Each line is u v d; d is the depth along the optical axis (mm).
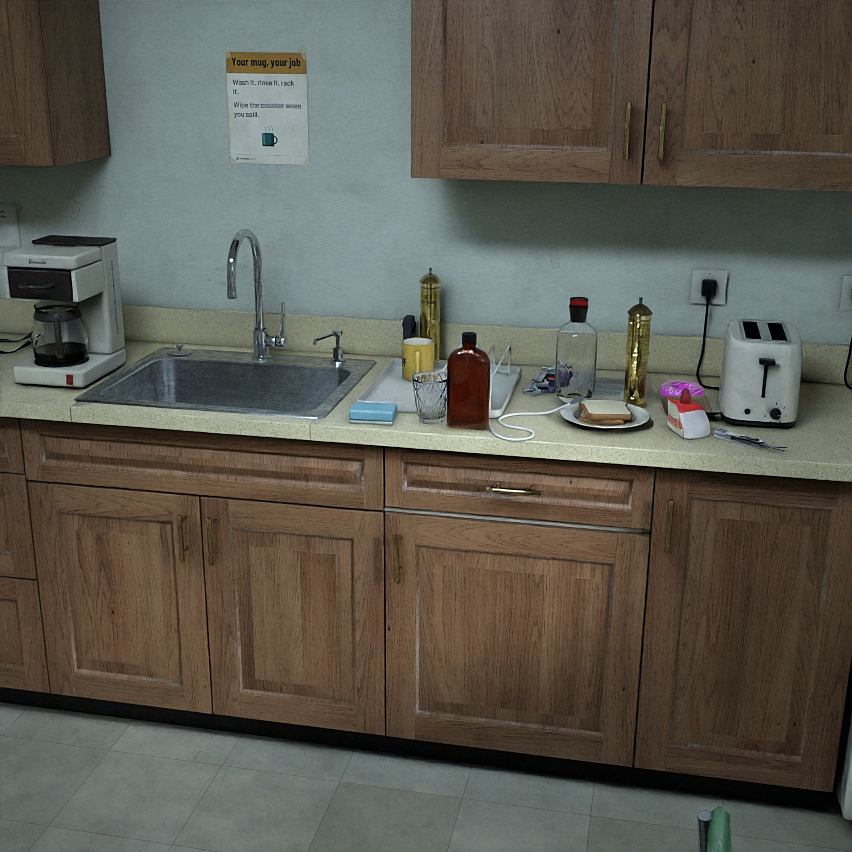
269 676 2837
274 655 2815
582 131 2531
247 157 3033
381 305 3087
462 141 2597
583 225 2911
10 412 2705
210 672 2876
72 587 2882
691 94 2465
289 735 2976
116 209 3158
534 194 2912
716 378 2927
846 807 2611
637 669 2622
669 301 2926
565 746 2725
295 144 2996
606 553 2549
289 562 2724
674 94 2466
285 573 2736
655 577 2543
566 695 2682
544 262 2961
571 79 2501
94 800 2738
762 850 2584
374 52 2883
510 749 2758
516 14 2482
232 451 2670
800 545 2452
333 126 2963
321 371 2996
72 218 3193
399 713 2791
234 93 2987
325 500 2652
